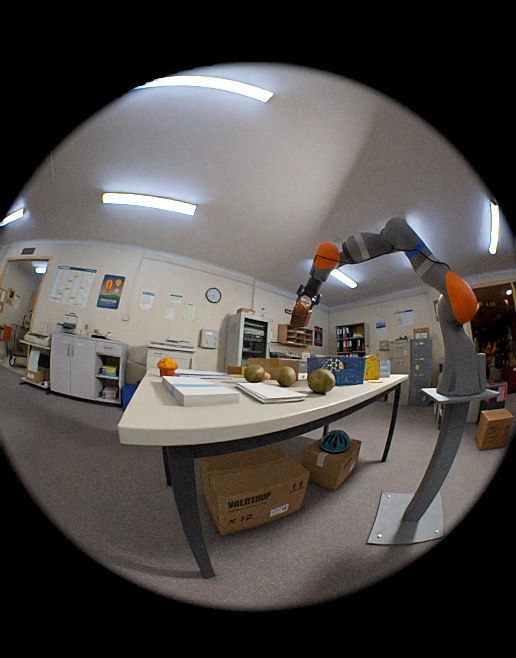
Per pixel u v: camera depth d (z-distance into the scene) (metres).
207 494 0.571
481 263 0.826
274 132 0.665
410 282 2.597
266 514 0.476
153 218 1.698
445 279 0.339
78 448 0.571
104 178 0.754
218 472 0.578
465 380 0.255
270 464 0.676
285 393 0.375
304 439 1.522
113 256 2.063
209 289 2.990
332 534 0.330
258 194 1.456
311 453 0.875
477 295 1.656
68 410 0.971
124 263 2.188
